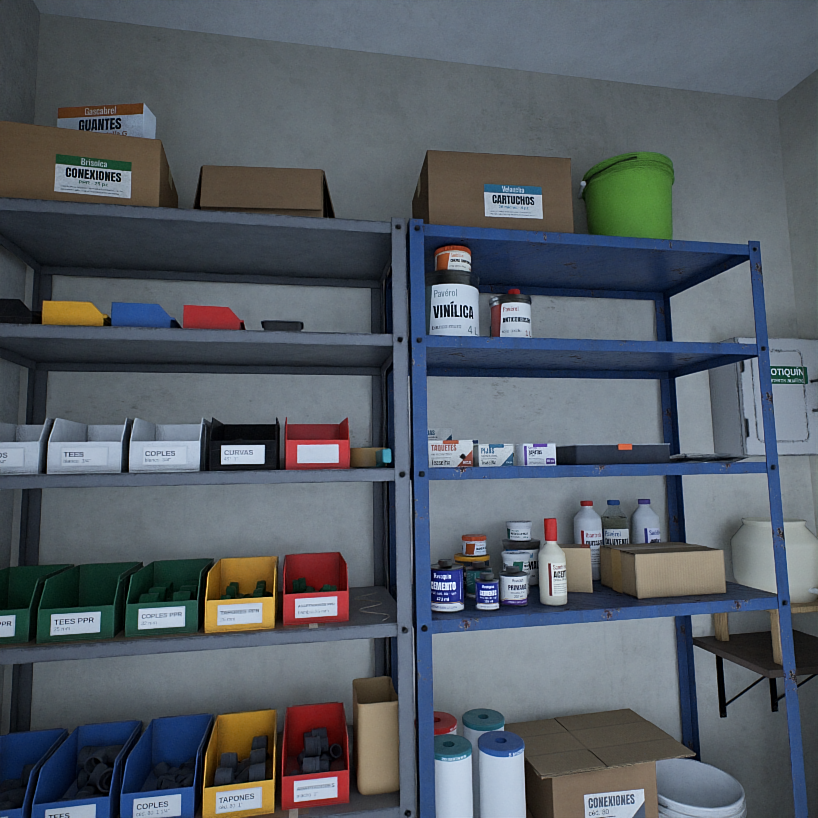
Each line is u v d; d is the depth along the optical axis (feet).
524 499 6.110
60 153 4.338
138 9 5.693
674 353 5.430
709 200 6.947
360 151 6.183
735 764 6.235
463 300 4.890
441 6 5.722
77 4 5.619
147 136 4.690
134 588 4.210
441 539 5.898
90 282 5.530
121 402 5.467
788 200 7.122
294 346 4.836
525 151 6.554
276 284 5.862
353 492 5.783
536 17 5.883
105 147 4.425
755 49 6.393
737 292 6.882
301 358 5.352
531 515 6.105
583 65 6.599
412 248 4.581
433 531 5.892
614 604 4.708
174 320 4.284
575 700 5.980
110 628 3.989
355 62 6.282
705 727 6.216
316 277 5.846
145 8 5.682
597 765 4.718
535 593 5.173
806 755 6.403
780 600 4.858
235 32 6.012
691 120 7.022
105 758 4.373
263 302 5.818
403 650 4.235
